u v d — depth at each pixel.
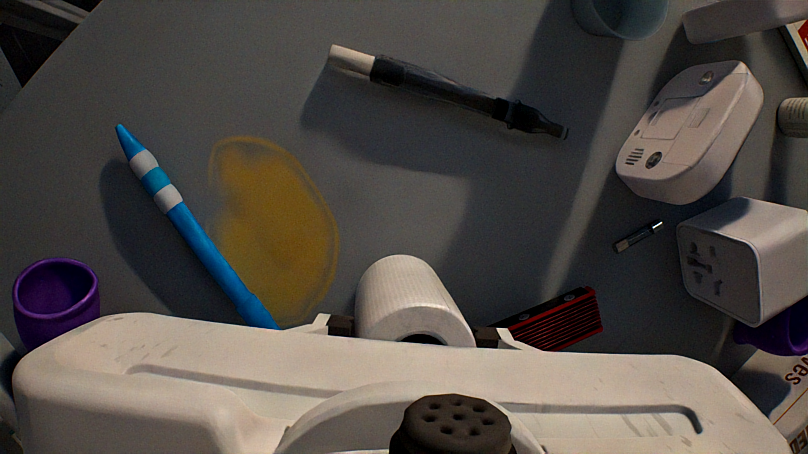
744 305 0.207
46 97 0.208
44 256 0.223
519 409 0.113
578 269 0.253
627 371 0.132
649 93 0.239
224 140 0.222
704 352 0.273
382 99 0.227
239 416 0.083
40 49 0.890
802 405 0.222
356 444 0.086
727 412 0.105
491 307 0.251
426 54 0.225
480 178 0.239
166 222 0.227
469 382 0.122
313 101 0.224
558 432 0.104
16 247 0.220
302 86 0.222
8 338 0.228
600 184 0.246
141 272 0.230
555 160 0.241
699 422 0.102
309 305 0.242
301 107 0.224
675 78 0.230
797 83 0.248
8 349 0.224
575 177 0.243
